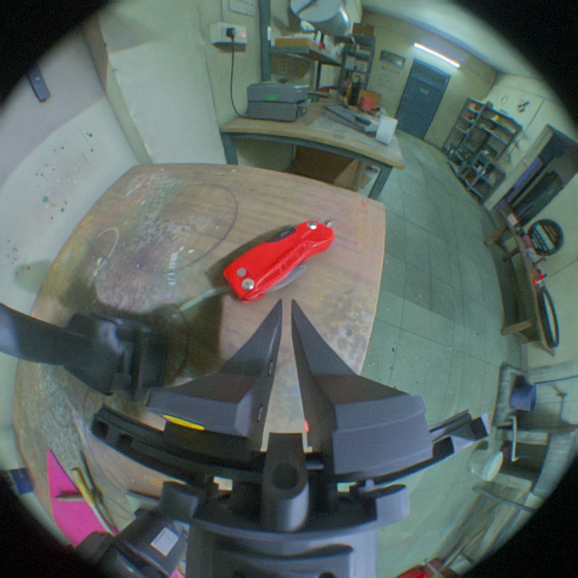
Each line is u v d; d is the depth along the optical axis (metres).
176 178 0.248
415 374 0.880
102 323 0.079
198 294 0.163
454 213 1.563
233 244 0.186
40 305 0.146
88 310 0.151
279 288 0.157
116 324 0.088
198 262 0.177
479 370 0.833
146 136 0.253
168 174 0.257
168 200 0.223
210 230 0.195
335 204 0.215
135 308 0.155
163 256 0.181
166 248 0.185
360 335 0.150
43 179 0.102
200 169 0.255
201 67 0.221
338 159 1.089
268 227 0.196
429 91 1.617
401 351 0.944
